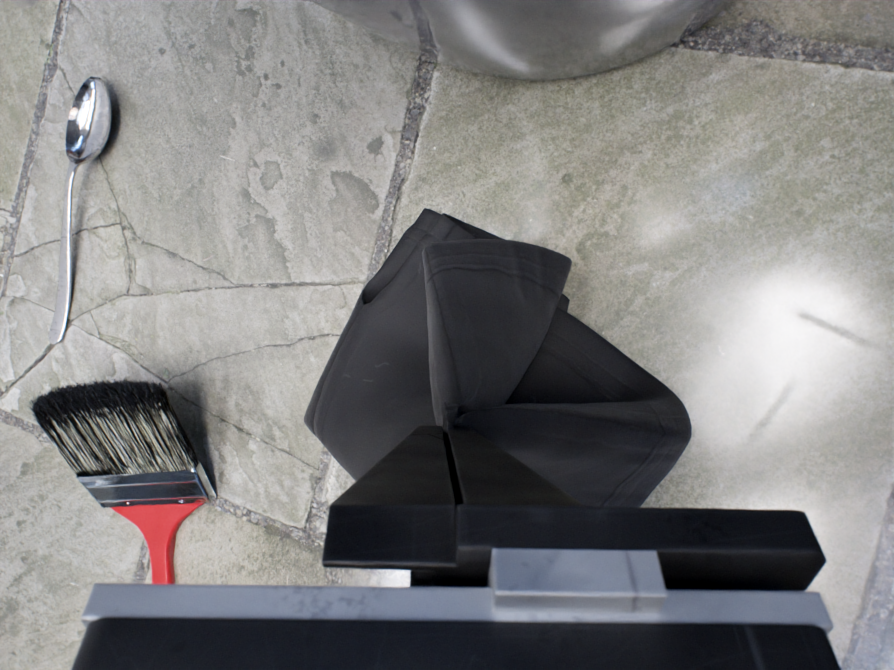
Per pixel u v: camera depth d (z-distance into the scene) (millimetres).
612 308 286
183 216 353
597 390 281
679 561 99
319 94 331
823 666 91
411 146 316
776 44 271
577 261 291
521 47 217
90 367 367
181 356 350
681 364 277
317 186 330
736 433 270
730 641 93
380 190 320
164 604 94
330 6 204
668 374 279
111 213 367
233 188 344
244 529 335
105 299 366
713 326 274
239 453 338
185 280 351
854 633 256
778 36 271
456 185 309
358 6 190
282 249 334
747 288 271
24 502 378
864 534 256
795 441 264
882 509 254
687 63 281
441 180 311
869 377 257
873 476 256
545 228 296
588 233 290
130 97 365
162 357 353
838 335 261
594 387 282
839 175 262
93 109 368
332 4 199
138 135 363
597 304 288
